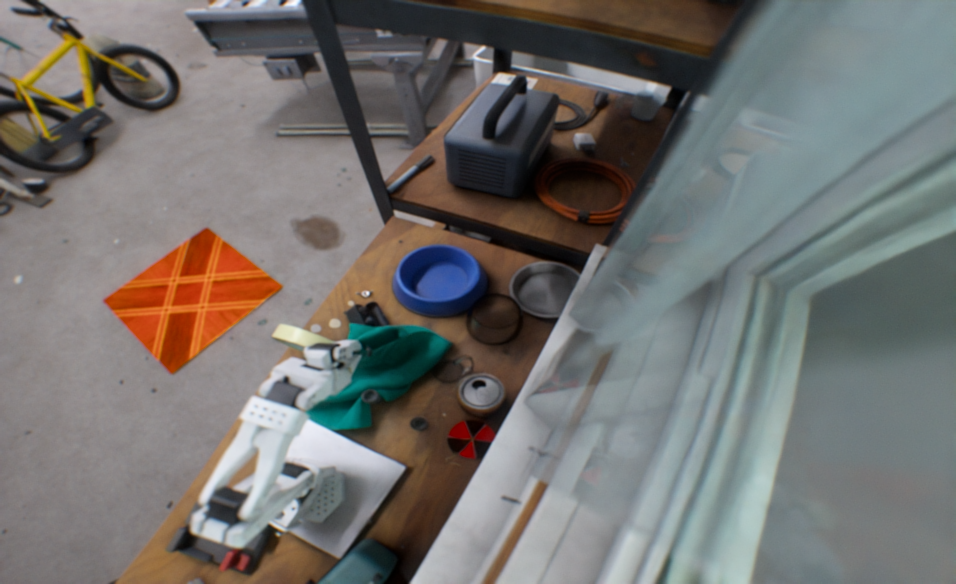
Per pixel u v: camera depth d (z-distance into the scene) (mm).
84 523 1198
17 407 1375
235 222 1784
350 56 2452
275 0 1401
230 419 1375
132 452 1307
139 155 2023
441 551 425
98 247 1728
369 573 438
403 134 2049
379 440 600
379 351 581
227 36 1460
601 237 725
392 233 773
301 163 1956
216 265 1665
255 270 1652
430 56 2437
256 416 365
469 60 2288
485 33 368
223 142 2053
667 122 887
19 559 1154
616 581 274
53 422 1350
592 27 326
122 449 1311
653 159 451
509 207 754
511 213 748
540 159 815
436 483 572
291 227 1766
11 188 1786
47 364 1456
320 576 506
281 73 1566
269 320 1558
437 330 684
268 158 1980
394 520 545
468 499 454
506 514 446
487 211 749
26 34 2627
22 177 1951
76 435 1330
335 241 1728
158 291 1606
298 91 2264
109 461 1290
